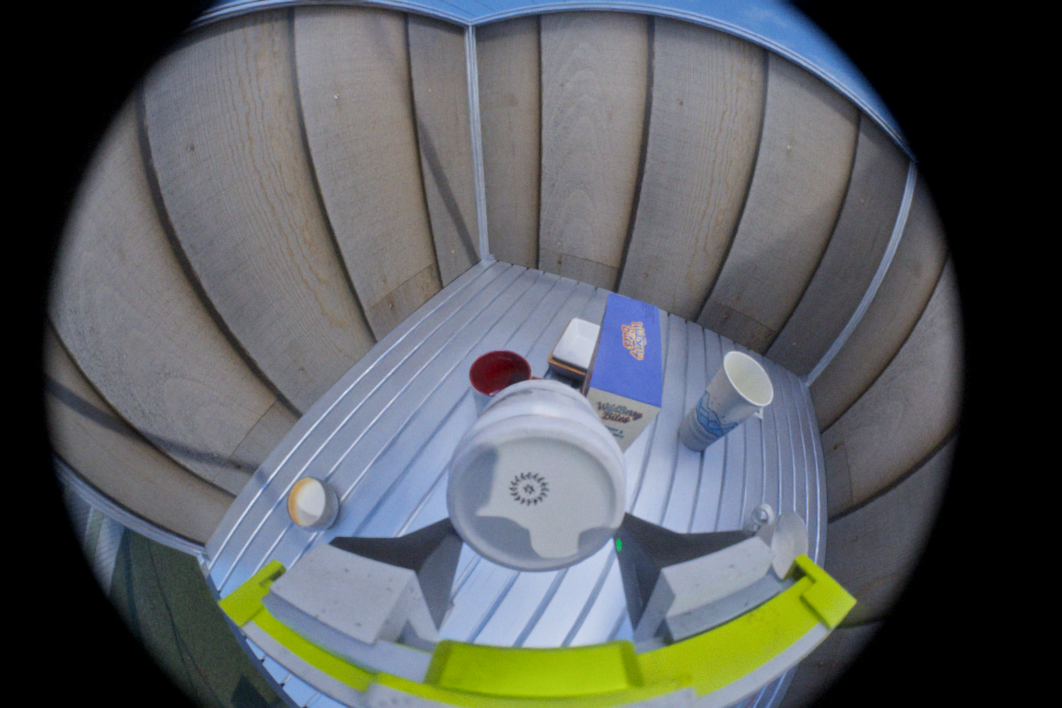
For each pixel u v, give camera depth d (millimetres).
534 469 84
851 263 170
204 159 97
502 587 237
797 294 318
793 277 307
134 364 90
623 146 369
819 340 318
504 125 444
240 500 269
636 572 62
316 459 354
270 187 207
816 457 258
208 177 117
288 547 238
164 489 126
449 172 493
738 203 309
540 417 87
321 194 285
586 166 440
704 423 291
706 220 377
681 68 180
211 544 190
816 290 275
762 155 209
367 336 496
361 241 394
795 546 149
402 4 117
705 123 241
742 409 228
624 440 220
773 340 419
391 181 384
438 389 451
